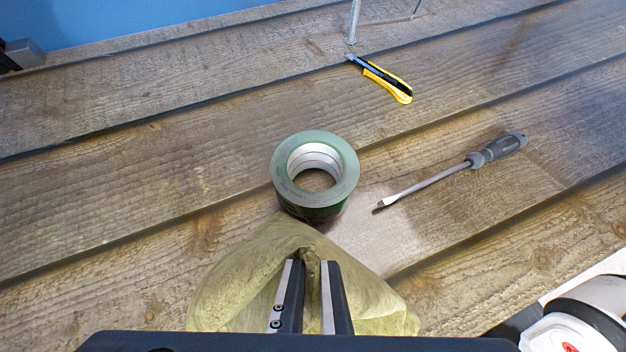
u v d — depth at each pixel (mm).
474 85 504
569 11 631
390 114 464
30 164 398
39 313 307
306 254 109
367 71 499
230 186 390
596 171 420
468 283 336
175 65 507
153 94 471
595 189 405
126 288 322
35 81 478
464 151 431
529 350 582
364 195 389
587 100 493
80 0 468
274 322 71
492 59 541
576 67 536
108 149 415
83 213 365
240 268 141
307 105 469
